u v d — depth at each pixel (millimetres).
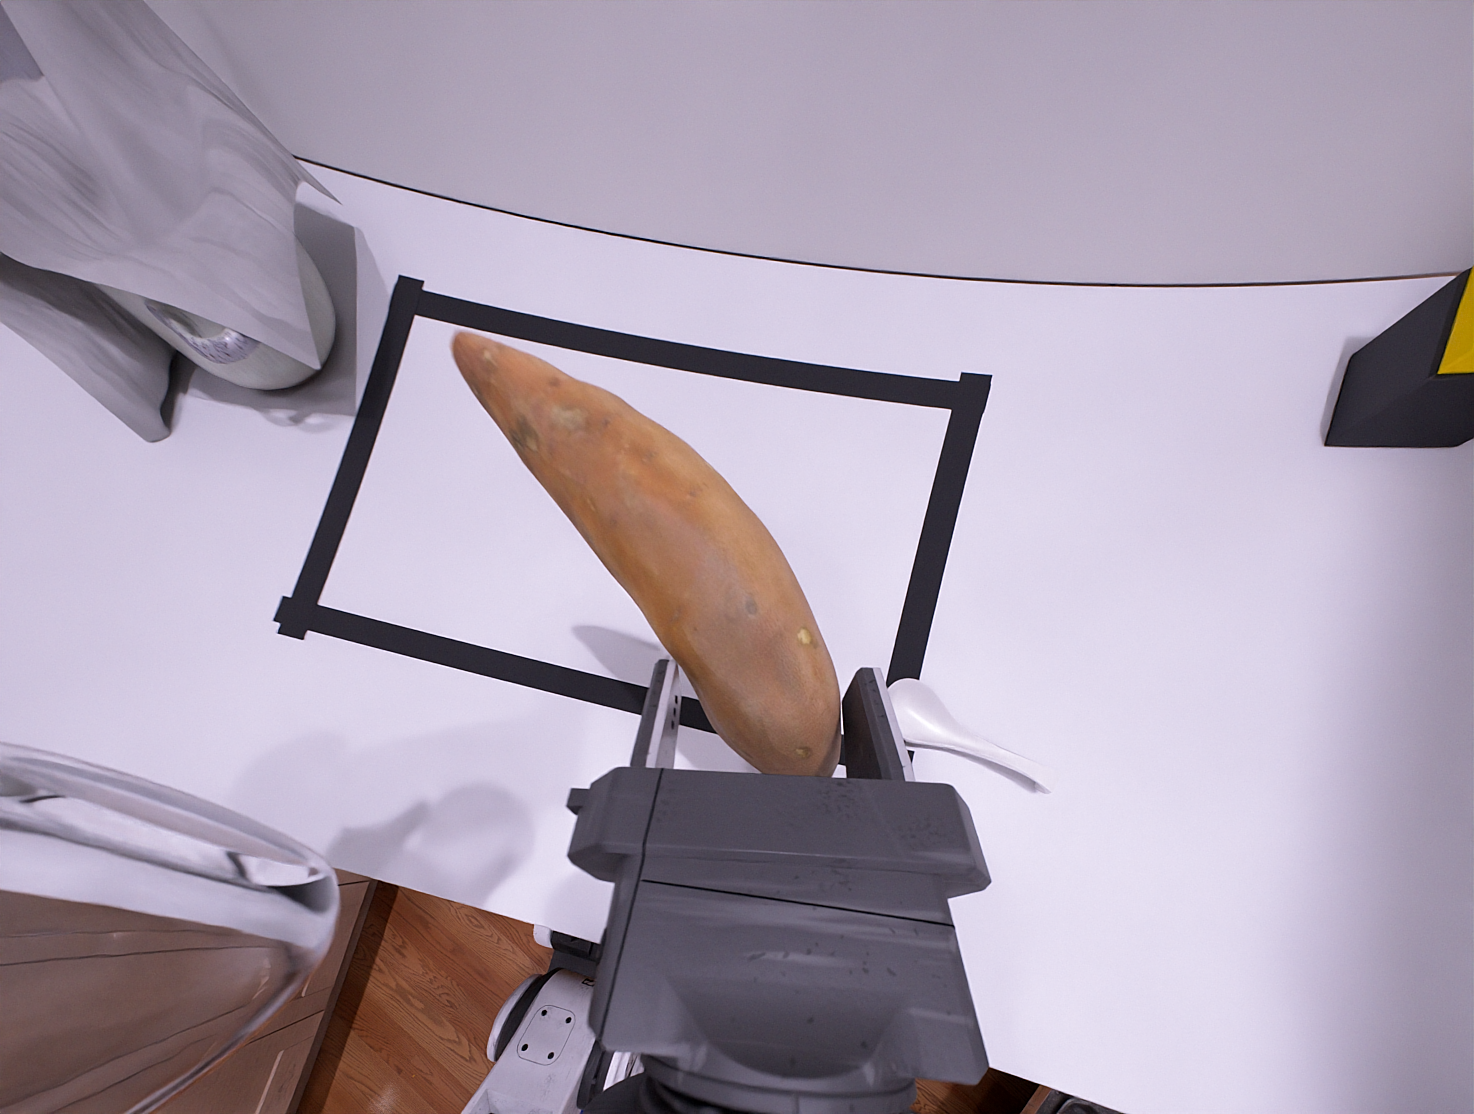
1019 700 264
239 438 329
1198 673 259
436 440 319
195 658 309
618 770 90
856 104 255
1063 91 241
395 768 289
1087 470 280
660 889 78
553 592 297
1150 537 271
